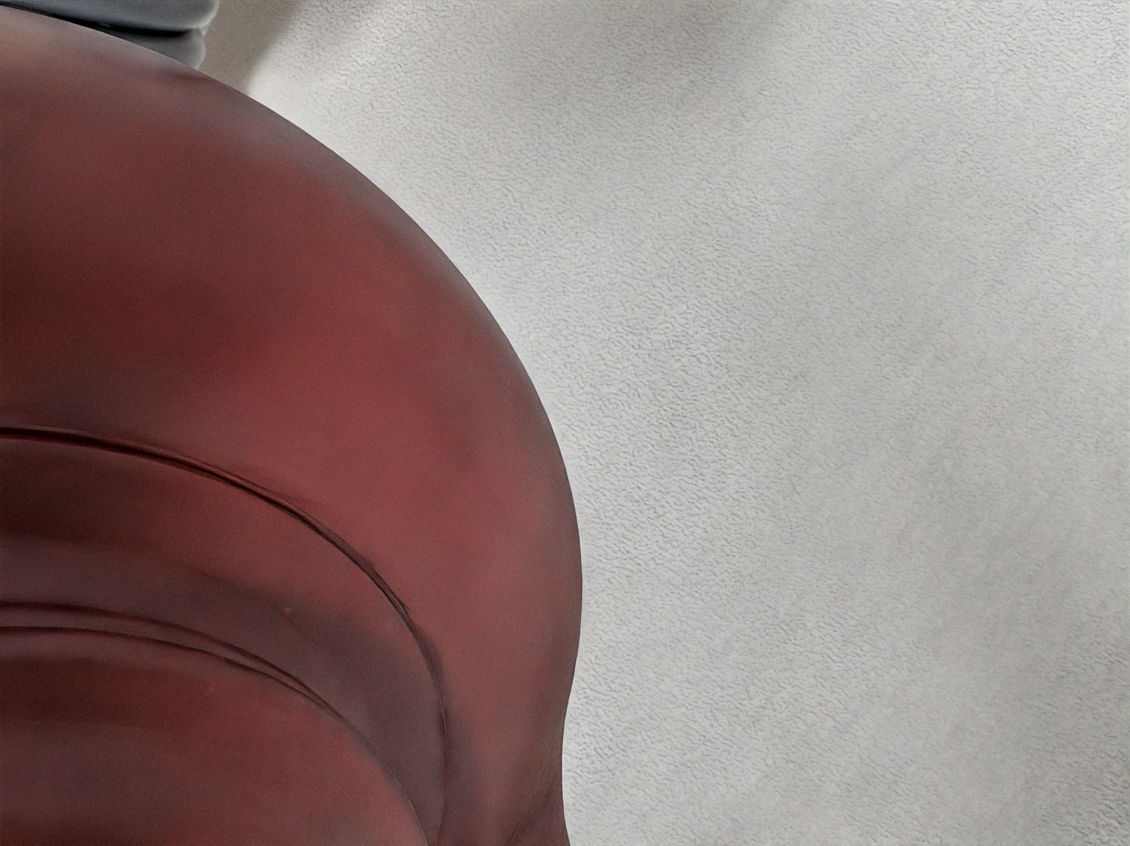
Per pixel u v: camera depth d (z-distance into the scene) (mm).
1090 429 409
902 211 466
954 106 475
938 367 437
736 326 473
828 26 511
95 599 106
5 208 102
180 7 398
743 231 488
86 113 106
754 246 483
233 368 109
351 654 120
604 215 516
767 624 424
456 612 126
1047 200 446
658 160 516
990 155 461
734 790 407
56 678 98
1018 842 371
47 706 98
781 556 432
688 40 535
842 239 470
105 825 98
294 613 116
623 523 459
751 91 513
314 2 635
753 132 504
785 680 415
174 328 107
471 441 122
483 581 126
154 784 100
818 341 458
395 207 124
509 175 543
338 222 115
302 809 108
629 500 461
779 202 487
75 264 103
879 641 408
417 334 118
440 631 126
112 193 105
